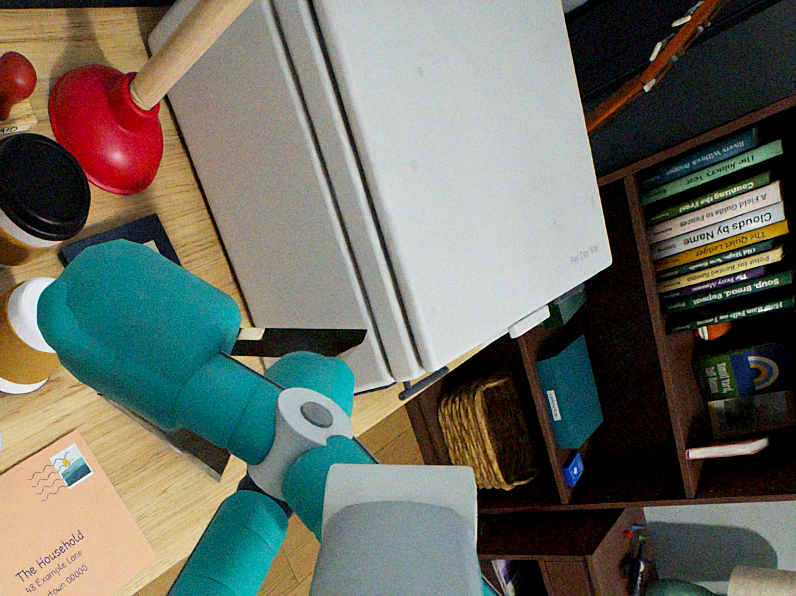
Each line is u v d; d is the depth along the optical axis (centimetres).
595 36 128.1
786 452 165.0
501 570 209.7
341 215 52.1
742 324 160.7
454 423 202.6
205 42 43.1
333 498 5.9
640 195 139.6
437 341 52.5
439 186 52.9
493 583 210.4
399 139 49.4
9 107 46.0
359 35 46.4
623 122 158.0
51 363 43.4
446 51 53.8
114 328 8.9
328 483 6.0
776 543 184.0
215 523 11.9
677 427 156.8
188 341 8.9
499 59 59.6
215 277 61.9
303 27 46.1
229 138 55.1
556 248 67.0
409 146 50.3
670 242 140.6
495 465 199.0
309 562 180.2
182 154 59.5
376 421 77.7
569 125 69.4
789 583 164.9
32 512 49.7
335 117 47.8
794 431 164.9
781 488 151.2
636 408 188.1
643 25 122.5
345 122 48.1
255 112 52.1
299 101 49.3
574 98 70.3
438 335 52.6
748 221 130.0
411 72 50.5
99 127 50.4
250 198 56.7
